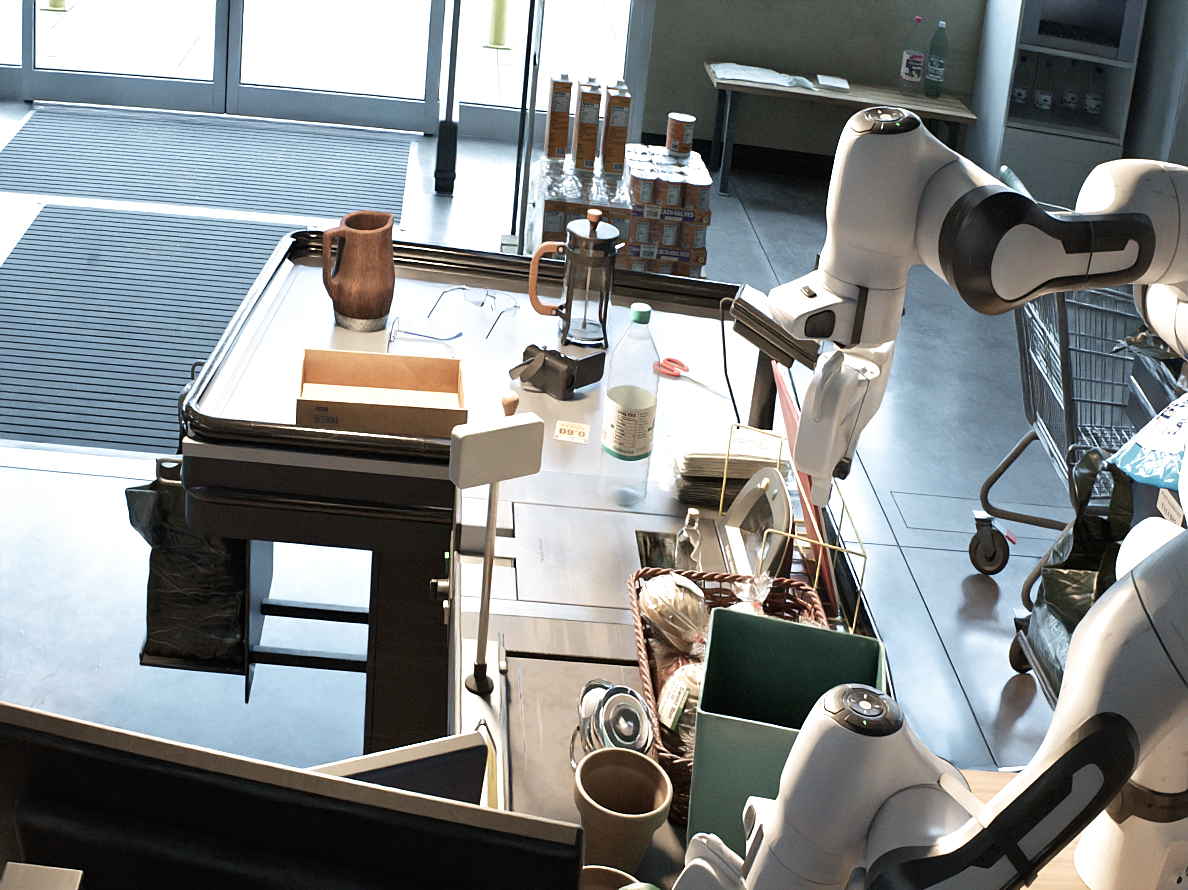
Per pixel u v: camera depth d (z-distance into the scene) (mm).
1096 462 3547
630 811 1834
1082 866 1942
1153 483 3045
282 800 864
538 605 2290
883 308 1470
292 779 869
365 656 3207
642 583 2382
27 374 4856
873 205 1435
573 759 1973
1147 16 7414
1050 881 1929
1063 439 4046
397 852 871
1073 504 3935
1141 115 7459
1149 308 1707
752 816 1409
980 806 1218
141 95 7452
